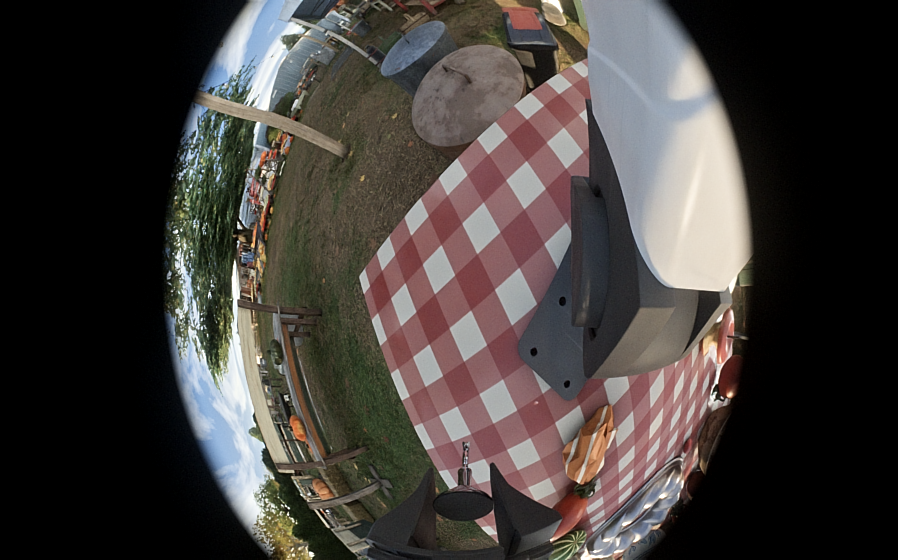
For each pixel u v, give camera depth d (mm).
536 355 164
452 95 554
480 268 203
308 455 2711
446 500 81
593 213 51
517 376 179
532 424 166
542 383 168
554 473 144
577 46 876
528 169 188
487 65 517
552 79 177
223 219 2060
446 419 205
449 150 610
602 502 82
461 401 200
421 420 219
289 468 511
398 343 239
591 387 145
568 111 170
